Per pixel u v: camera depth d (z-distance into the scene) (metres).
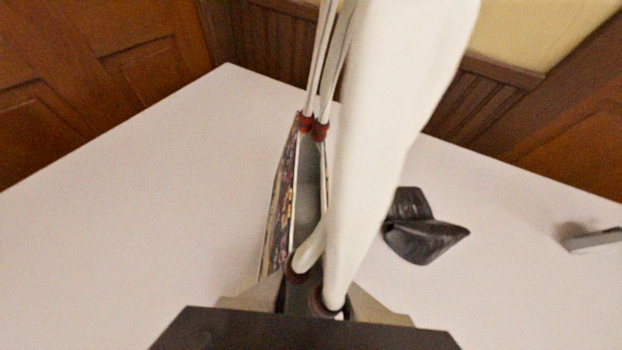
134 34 0.463
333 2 0.096
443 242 0.307
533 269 0.359
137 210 0.322
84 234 0.291
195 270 0.283
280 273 0.121
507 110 0.533
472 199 0.439
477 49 0.480
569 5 0.384
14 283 0.249
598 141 0.564
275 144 0.455
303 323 0.067
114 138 0.401
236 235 0.320
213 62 0.702
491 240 0.383
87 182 0.339
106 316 0.242
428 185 0.446
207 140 0.433
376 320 0.082
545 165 0.665
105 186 0.339
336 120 0.542
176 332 0.060
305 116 0.190
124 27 0.442
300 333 0.063
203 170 0.386
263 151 0.437
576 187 0.676
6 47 0.319
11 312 0.233
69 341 0.226
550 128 0.584
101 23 0.406
